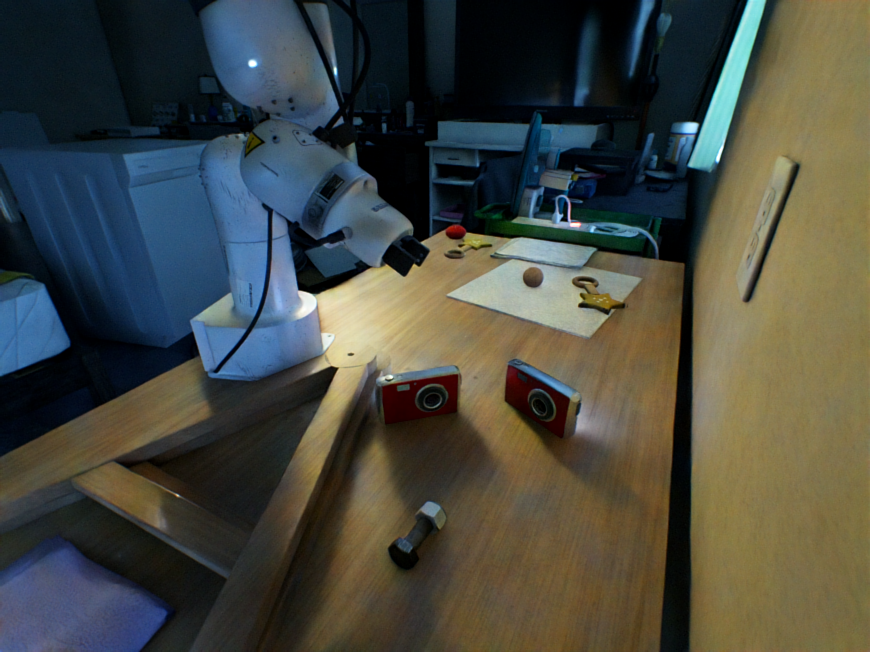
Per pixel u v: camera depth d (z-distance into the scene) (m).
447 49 2.986
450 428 0.476
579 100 2.451
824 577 0.158
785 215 0.330
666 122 2.584
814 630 0.156
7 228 3.983
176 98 4.382
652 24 2.210
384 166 2.769
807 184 0.295
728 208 0.651
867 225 0.193
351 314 0.728
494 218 1.211
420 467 0.425
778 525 0.207
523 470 0.422
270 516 0.332
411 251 0.412
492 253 1.023
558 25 2.325
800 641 0.163
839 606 0.145
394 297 0.791
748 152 0.594
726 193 0.720
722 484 0.317
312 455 0.389
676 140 1.945
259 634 0.270
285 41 0.354
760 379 0.290
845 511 0.155
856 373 0.171
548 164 1.196
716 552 0.291
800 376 0.225
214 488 0.401
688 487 0.433
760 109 0.584
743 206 0.525
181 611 0.304
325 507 0.366
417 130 2.894
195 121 3.959
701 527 0.345
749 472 0.266
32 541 0.352
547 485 0.406
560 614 0.304
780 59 0.526
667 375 0.570
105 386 1.471
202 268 2.152
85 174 1.731
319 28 0.479
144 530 0.361
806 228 0.274
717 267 0.612
